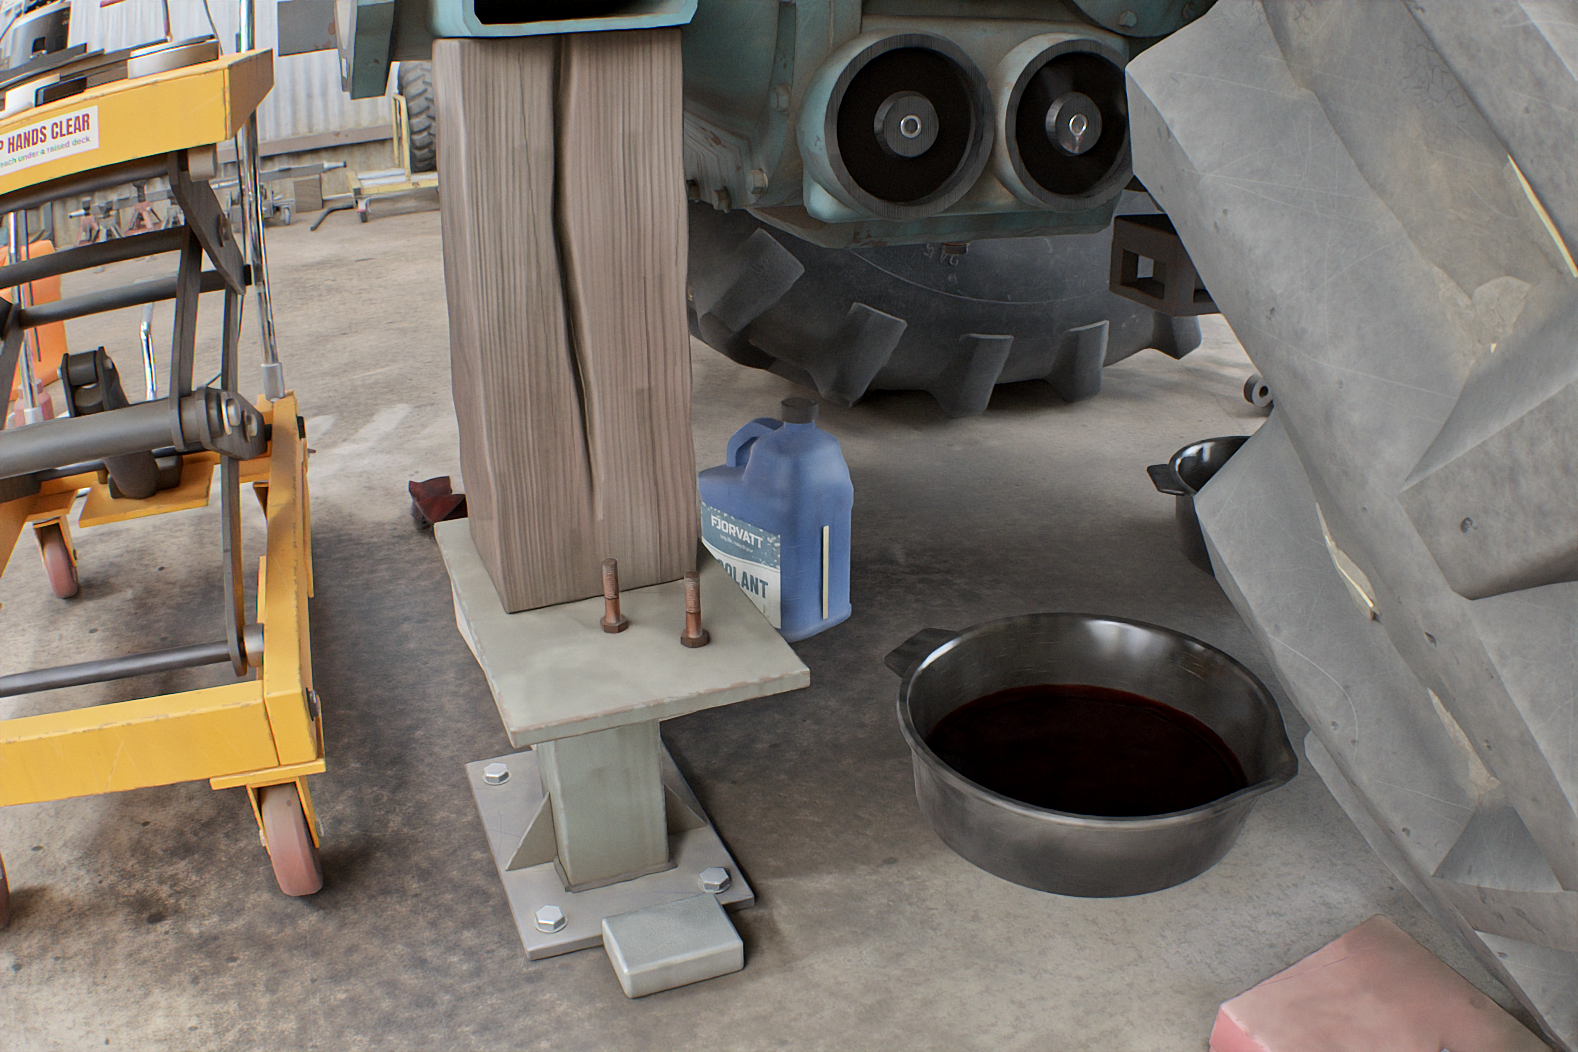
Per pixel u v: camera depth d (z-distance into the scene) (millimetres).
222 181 4866
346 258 3982
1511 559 428
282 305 3404
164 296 1548
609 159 872
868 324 2169
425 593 1749
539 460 942
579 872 1150
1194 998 1026
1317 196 513
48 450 968
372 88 996
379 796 1307
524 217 863
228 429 1035
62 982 982
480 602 1001
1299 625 684
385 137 5264
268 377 1776
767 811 1297
